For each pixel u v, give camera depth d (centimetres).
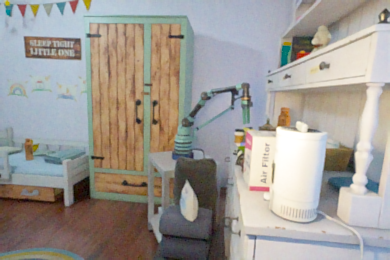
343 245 53.2
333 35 123.5
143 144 227.3
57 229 185.6
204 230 104.7
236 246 81.6
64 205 224.2
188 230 105.0
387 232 52.9
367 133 52.3
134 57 214.4
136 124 224.0
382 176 53.4
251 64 261.4
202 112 275.7
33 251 160.0
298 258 54.9
